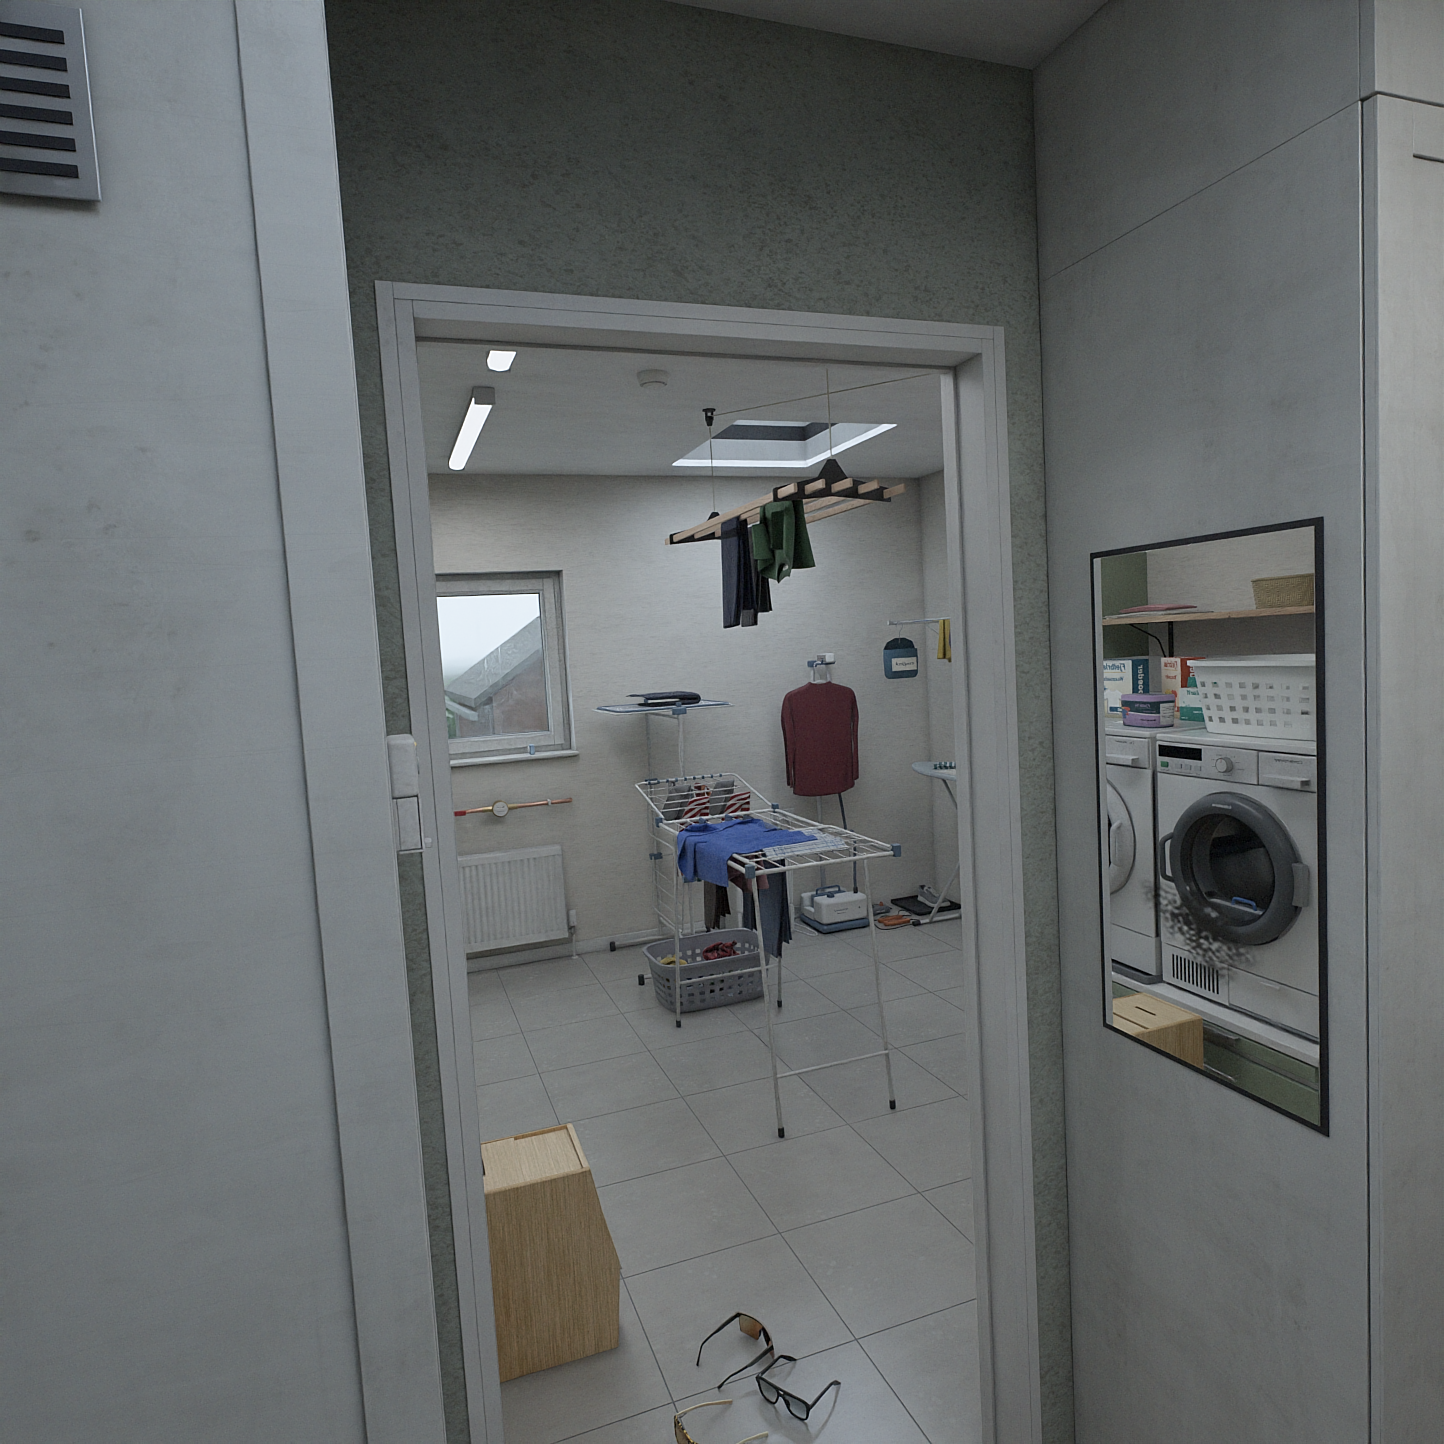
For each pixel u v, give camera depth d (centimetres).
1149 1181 159.4
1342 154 115.2
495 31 133.7
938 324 160.2
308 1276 77.1
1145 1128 159.2
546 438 421.5
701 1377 215.1
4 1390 70.2
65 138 66.7
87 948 70.6
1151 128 141.5
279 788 74.5
